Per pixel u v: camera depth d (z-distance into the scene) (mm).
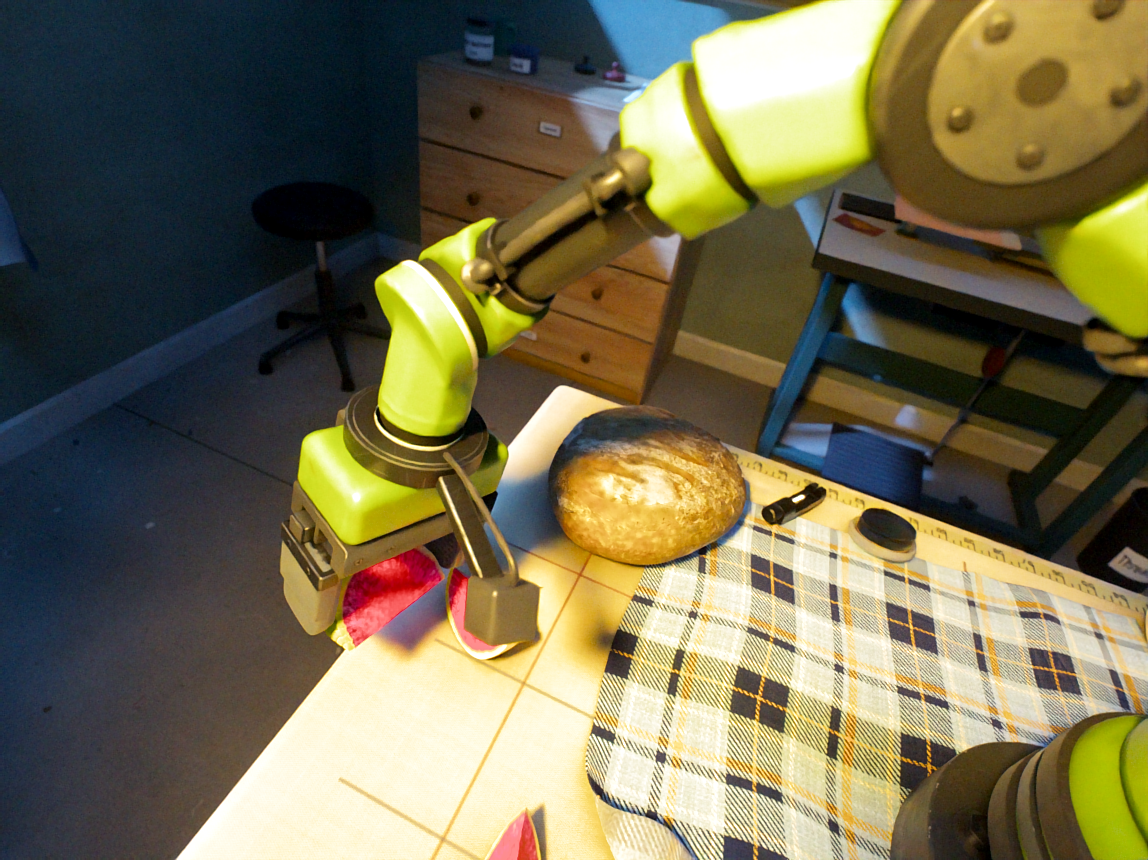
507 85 1640
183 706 1200
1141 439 1501
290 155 2115
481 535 269
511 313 234
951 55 128
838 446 1876
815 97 147
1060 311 1325
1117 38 117
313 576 294
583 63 1843
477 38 1693
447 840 341
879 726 423
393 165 2482
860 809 380
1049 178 133
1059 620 512
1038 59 123
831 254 1410
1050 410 1785
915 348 2062
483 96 1684
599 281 1860
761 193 169
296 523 297
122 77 1541
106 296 1701
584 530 458
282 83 1982
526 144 1711
